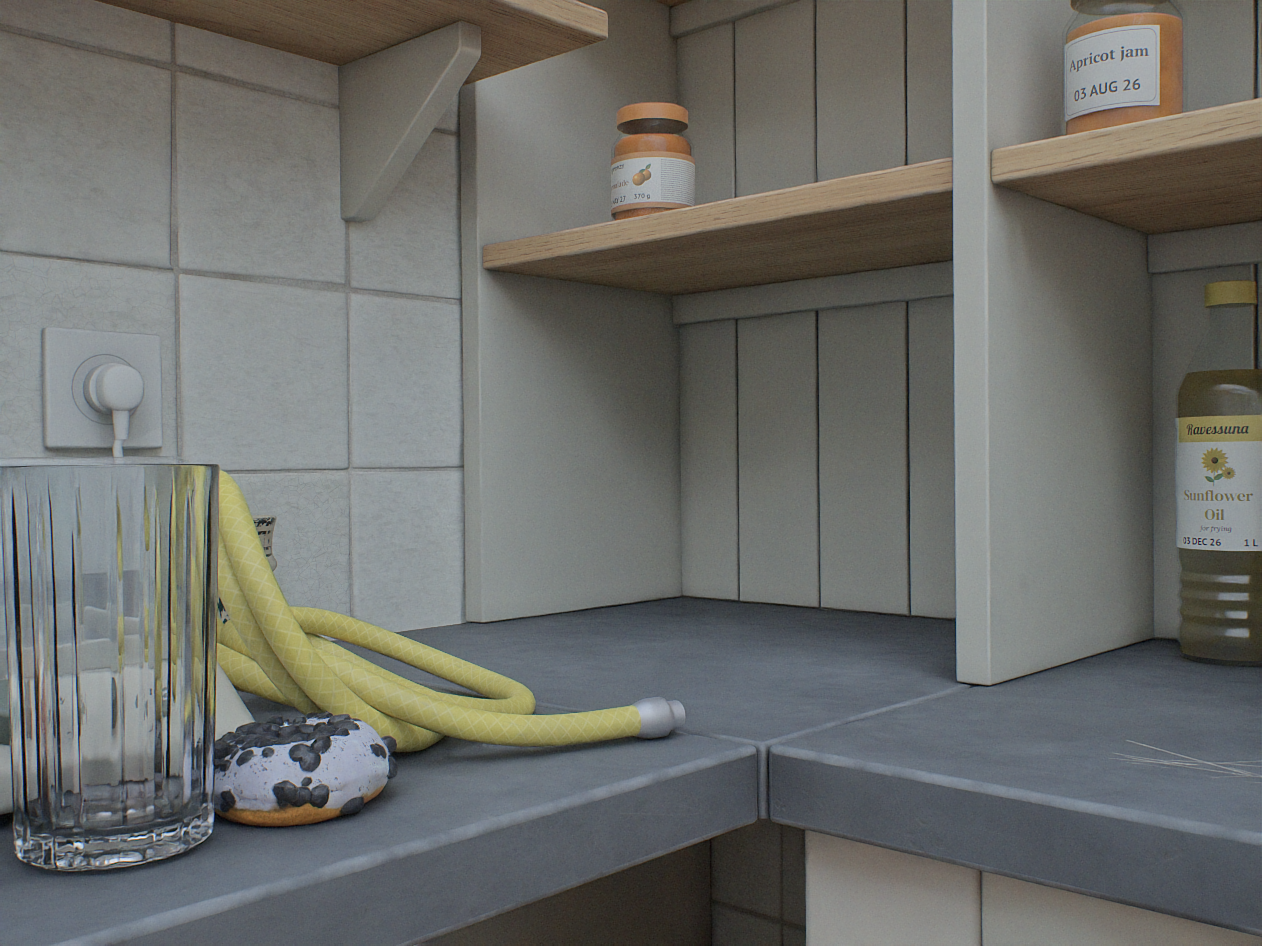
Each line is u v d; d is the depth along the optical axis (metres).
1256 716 0.704
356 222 1.070
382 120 1.016
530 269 1.132
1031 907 0.584
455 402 1.147
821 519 1.211
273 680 0.582
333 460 1.052
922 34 1.131
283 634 0.565
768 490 1.254
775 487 1.248
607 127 1.249
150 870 0.456
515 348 1.159
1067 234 0.882
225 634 0.656
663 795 0.589
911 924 0.622
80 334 0.888
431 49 0.972
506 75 1.152
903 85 1.146
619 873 1.209
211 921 0.421
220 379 0.976
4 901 0.426
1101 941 0.562
